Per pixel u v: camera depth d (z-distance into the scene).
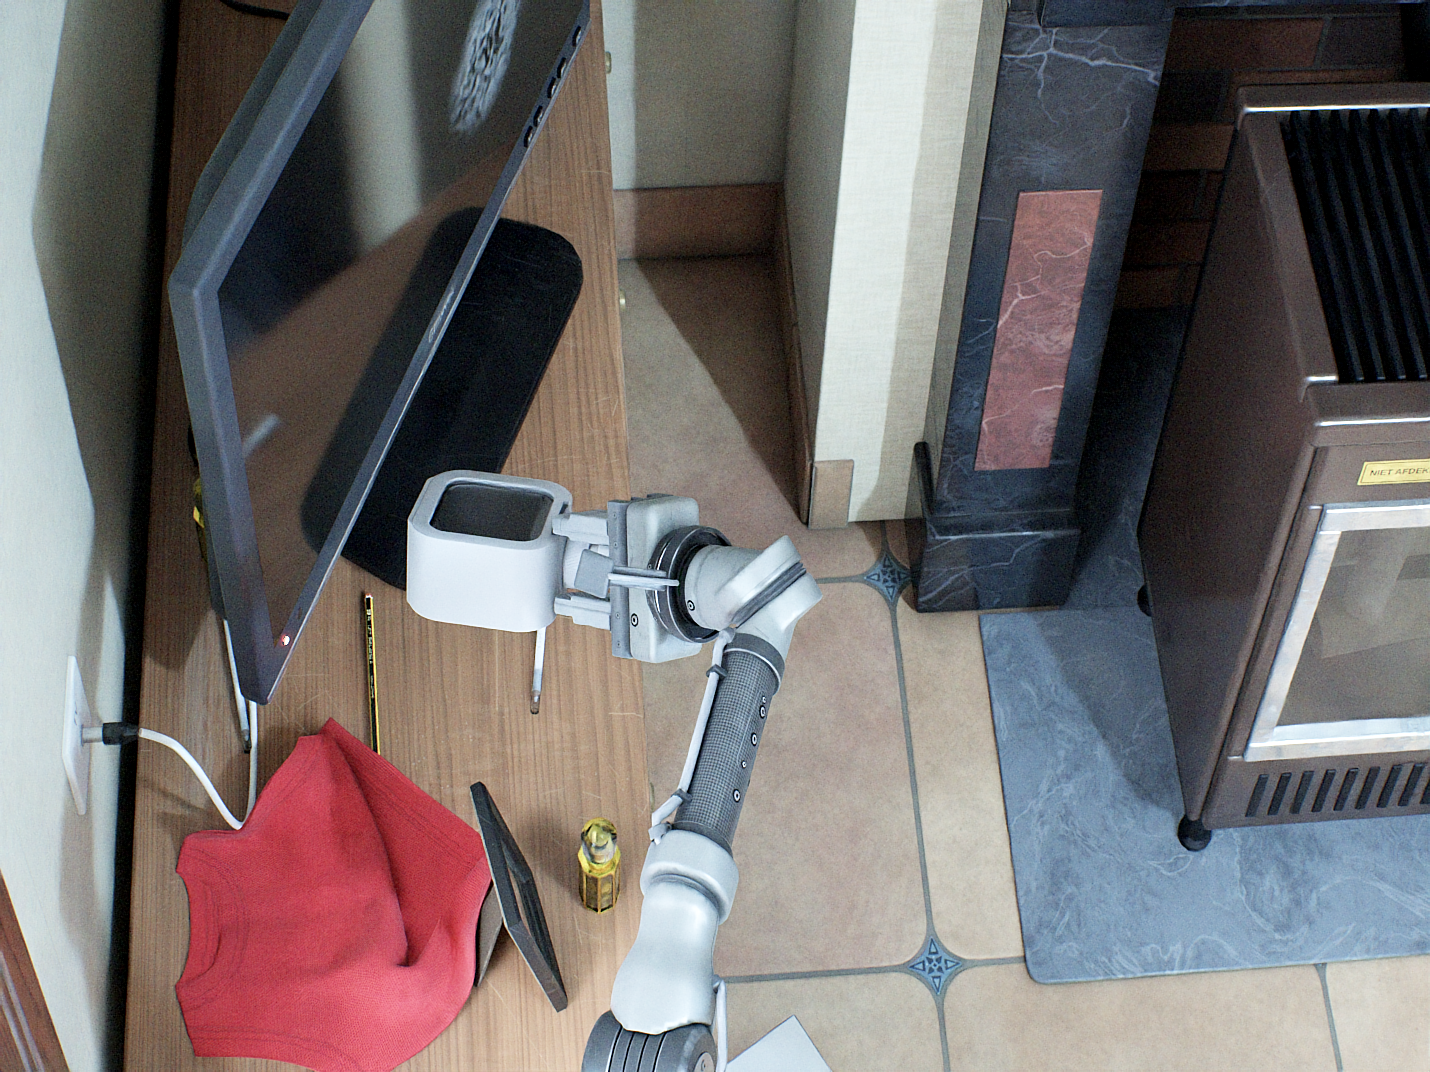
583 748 2.251
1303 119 2.523
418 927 2.155
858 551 3.130
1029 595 3.068
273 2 2.687
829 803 2.954
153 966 2.129
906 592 3.102
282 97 1.885
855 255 2.799
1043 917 2.884
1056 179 2.588
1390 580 2.701
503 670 2.288
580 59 2.661
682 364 3.262
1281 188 2.456
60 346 2.029
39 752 1.882
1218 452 2.672
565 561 1.913
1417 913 2.903
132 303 2.421
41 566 1.917
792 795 2.957
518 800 2.223
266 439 1.997
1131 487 3.186
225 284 1.834
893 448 3.050
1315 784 2.797
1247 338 2.548
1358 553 2.779
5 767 1.756
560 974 2.134
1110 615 3.090
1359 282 2.404
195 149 2.580
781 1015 2.818
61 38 2.071
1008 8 2.413
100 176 2.252
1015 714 3.015
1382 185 2.630
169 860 2.180
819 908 2.886
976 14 2.555
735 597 1.715
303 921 2.152
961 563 3.009
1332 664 2.758
